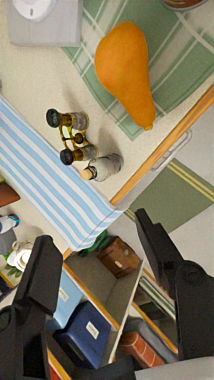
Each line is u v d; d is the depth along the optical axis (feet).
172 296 0.220
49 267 0.290
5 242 2.009
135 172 0.842
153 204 3.875
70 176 1.099
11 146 1.370
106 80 0.567
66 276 3.235
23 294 0.214
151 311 4.538
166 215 3.797
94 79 0.767
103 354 2.823
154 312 4.508
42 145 1.137
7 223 1.718
